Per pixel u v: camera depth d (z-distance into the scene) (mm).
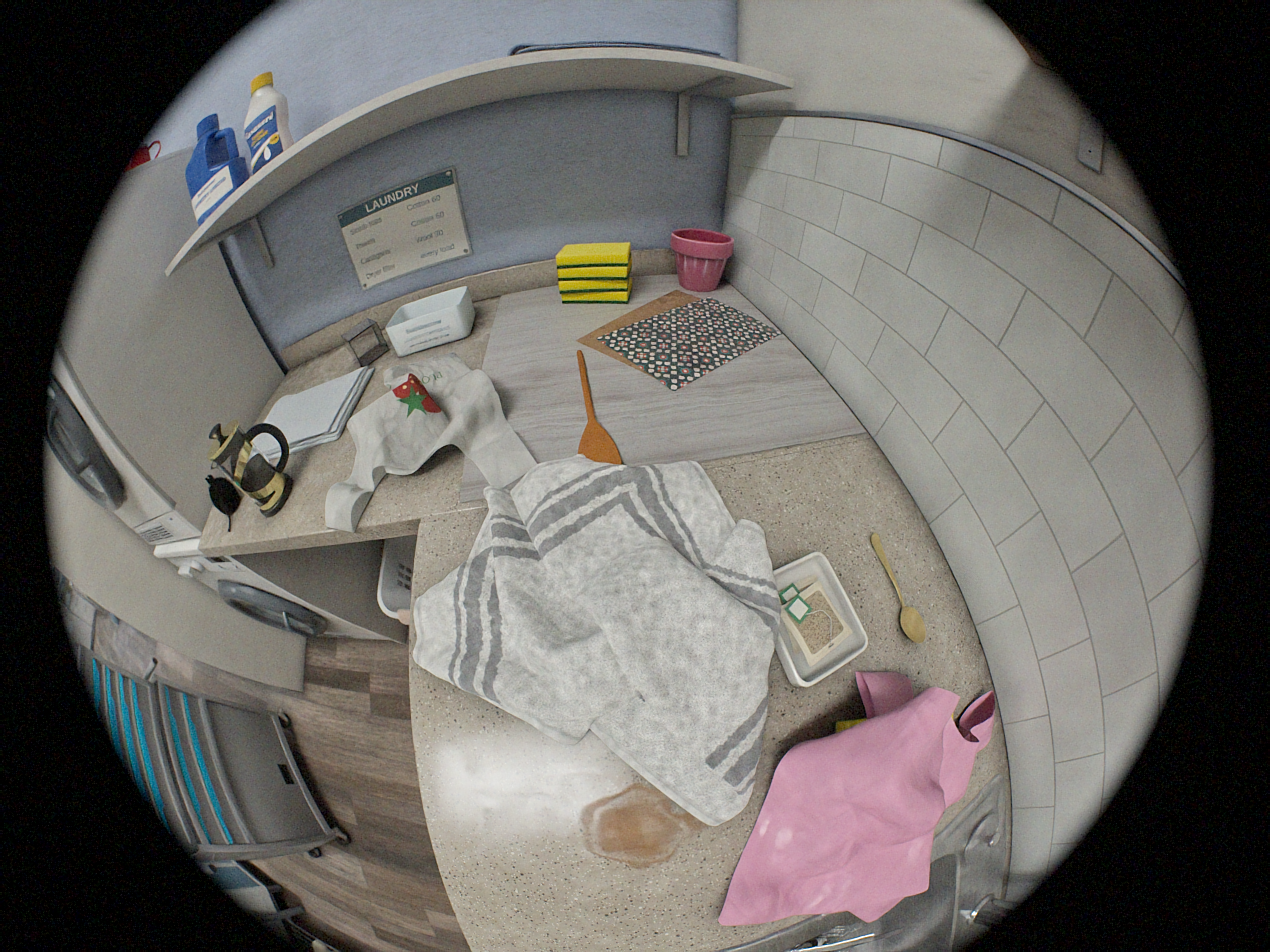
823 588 264
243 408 456
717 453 385
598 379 474
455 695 225
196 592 405
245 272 363
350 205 408
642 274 736
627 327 563
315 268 477
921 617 240
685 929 81
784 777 157
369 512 340
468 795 167
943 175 147
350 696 826
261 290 428
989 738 122
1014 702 129
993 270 150
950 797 95
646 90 382
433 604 258
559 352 523
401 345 538
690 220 652
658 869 131
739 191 545
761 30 202
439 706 216
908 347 302
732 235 640
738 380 472
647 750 200
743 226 584
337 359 603
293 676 758
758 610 239
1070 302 75
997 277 148
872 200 262
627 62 229
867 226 292
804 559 280
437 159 413
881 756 122
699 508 333
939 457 286
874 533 308
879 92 143
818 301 448
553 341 546
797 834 131
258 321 482
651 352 512
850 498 344
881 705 178
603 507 315
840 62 150
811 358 509
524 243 630
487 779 180
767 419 421
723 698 202
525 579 272
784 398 448
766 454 387
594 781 186
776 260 520
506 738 206
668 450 389
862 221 296
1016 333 149
